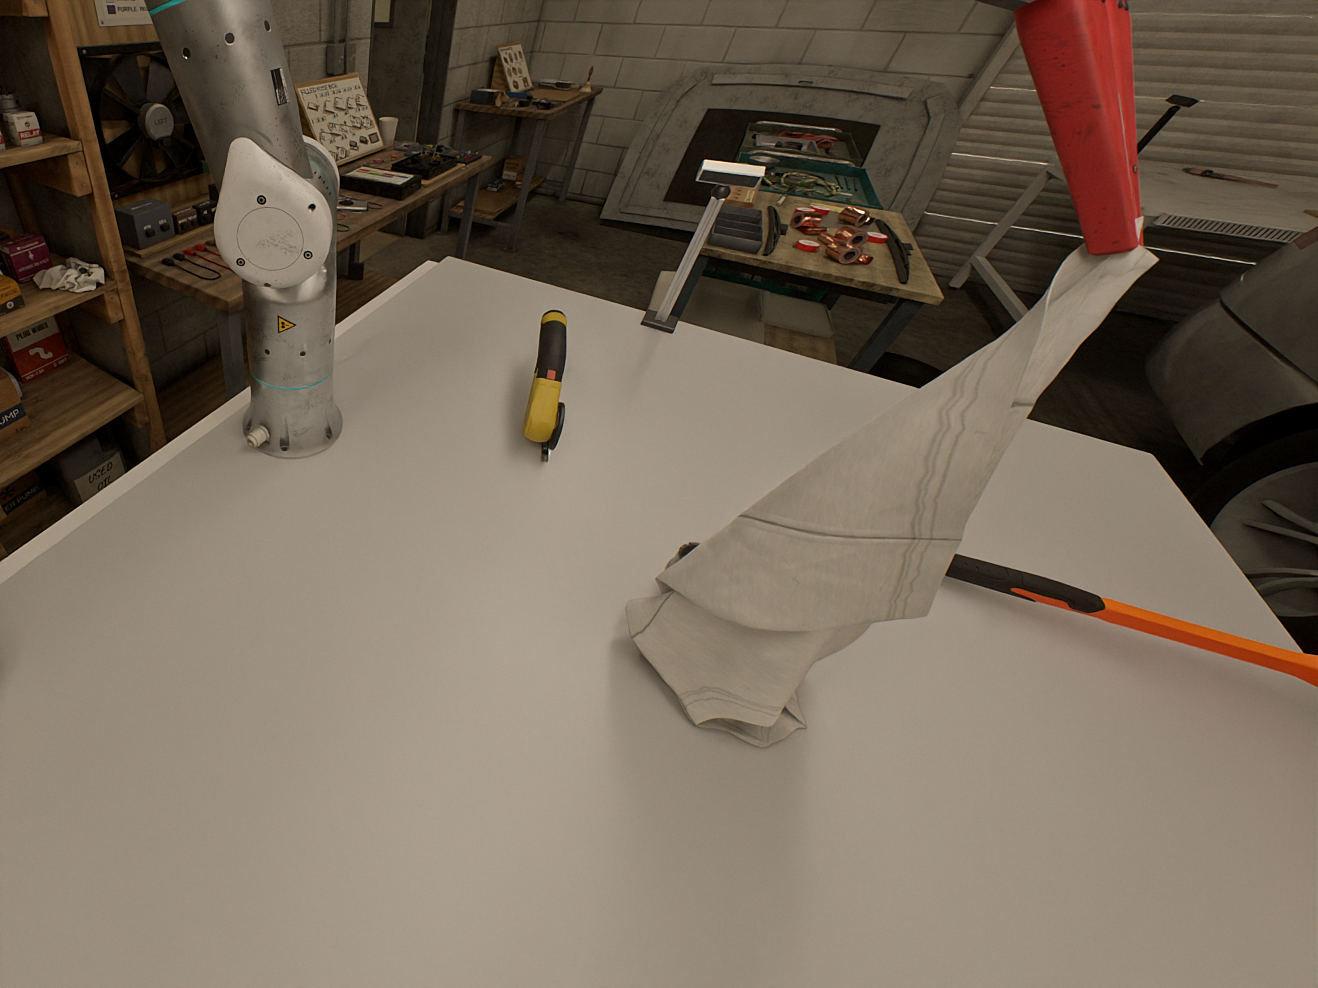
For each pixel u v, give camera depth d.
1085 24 0.233
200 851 0.412
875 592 0.366
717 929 0.379
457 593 0.590
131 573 0.608
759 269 1.564
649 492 0.711
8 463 1.234
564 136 4.216
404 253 3.493
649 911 0.386
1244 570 1.406
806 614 0.386
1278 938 0.376
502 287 1.206
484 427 0.816
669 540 0.649
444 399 0.872
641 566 0.619
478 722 0.486
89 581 0.600
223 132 0.462
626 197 3.896
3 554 1.262
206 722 0.485
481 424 0.822
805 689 0.510
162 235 1.391
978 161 2.963
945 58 2.903
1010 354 0.281
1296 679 0.520
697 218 3.702
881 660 0.533
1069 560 0.628
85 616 0.566
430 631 0.555
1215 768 0.459
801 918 0.383
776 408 0.857
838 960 0.367
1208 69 2.440
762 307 1.850
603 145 4.085
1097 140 0.242
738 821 0.428
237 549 0.635
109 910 0.385
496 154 4.273
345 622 0.562
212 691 0.506
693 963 0.365
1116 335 2.687
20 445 1.283
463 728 0.482
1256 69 2.372
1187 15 2.410
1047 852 0.414
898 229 1.585
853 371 0.942
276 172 0.472
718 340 1.025
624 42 3.710
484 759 0.462
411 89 3.188
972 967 0.364
